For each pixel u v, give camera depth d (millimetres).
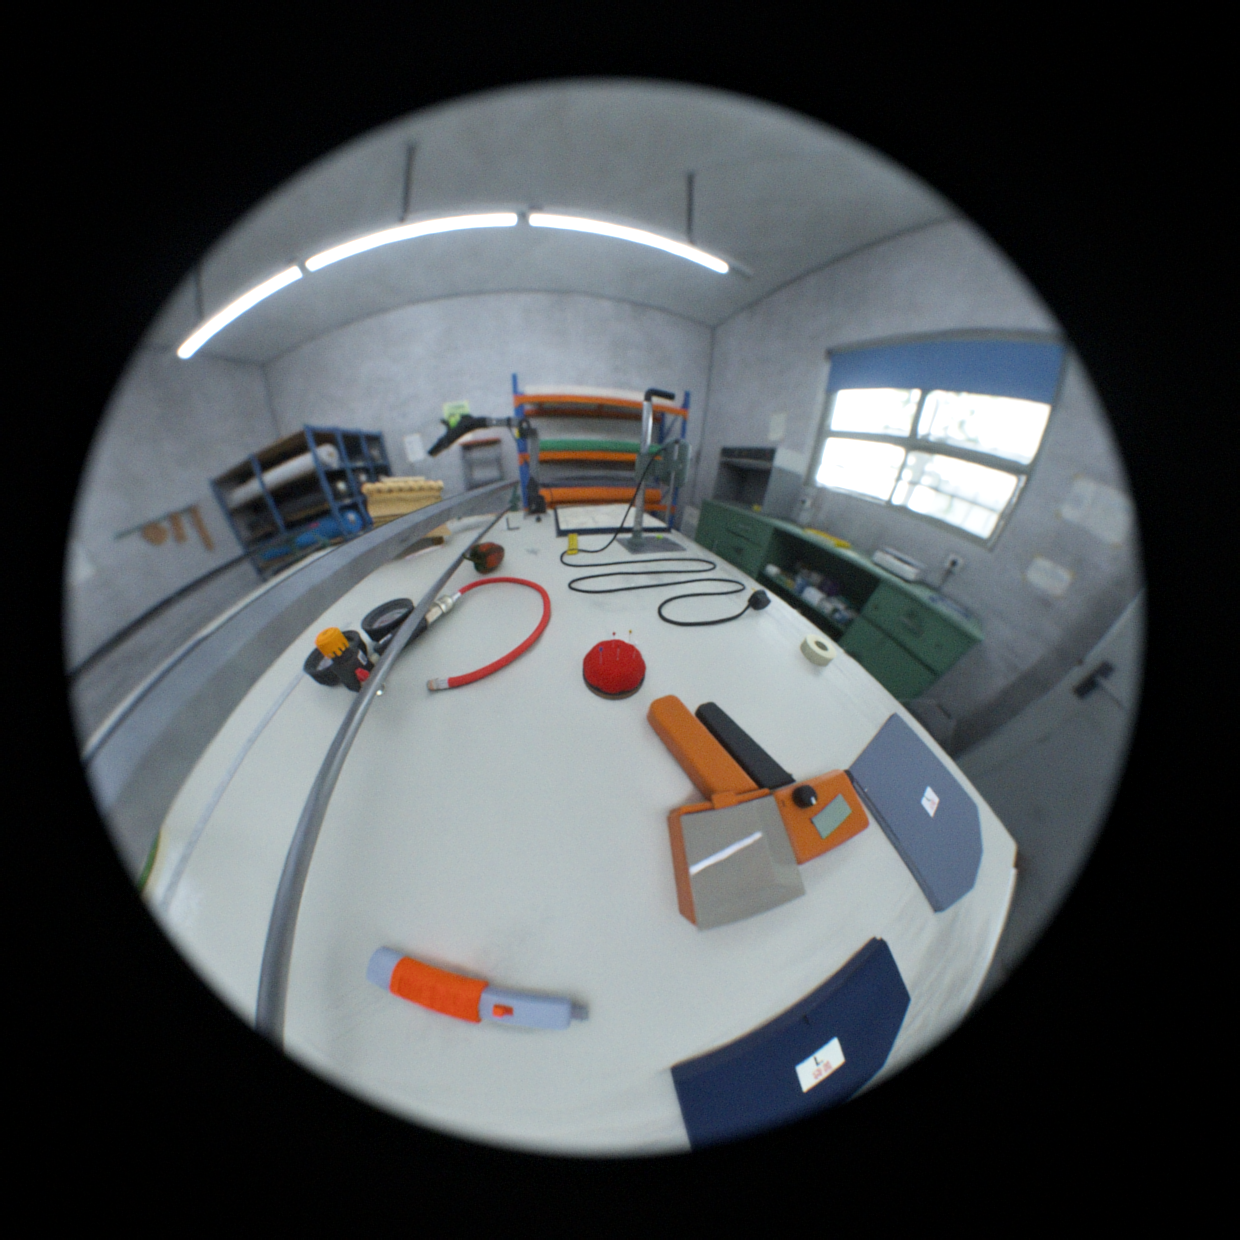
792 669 269
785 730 197
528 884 100
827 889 73
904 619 601
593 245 620
